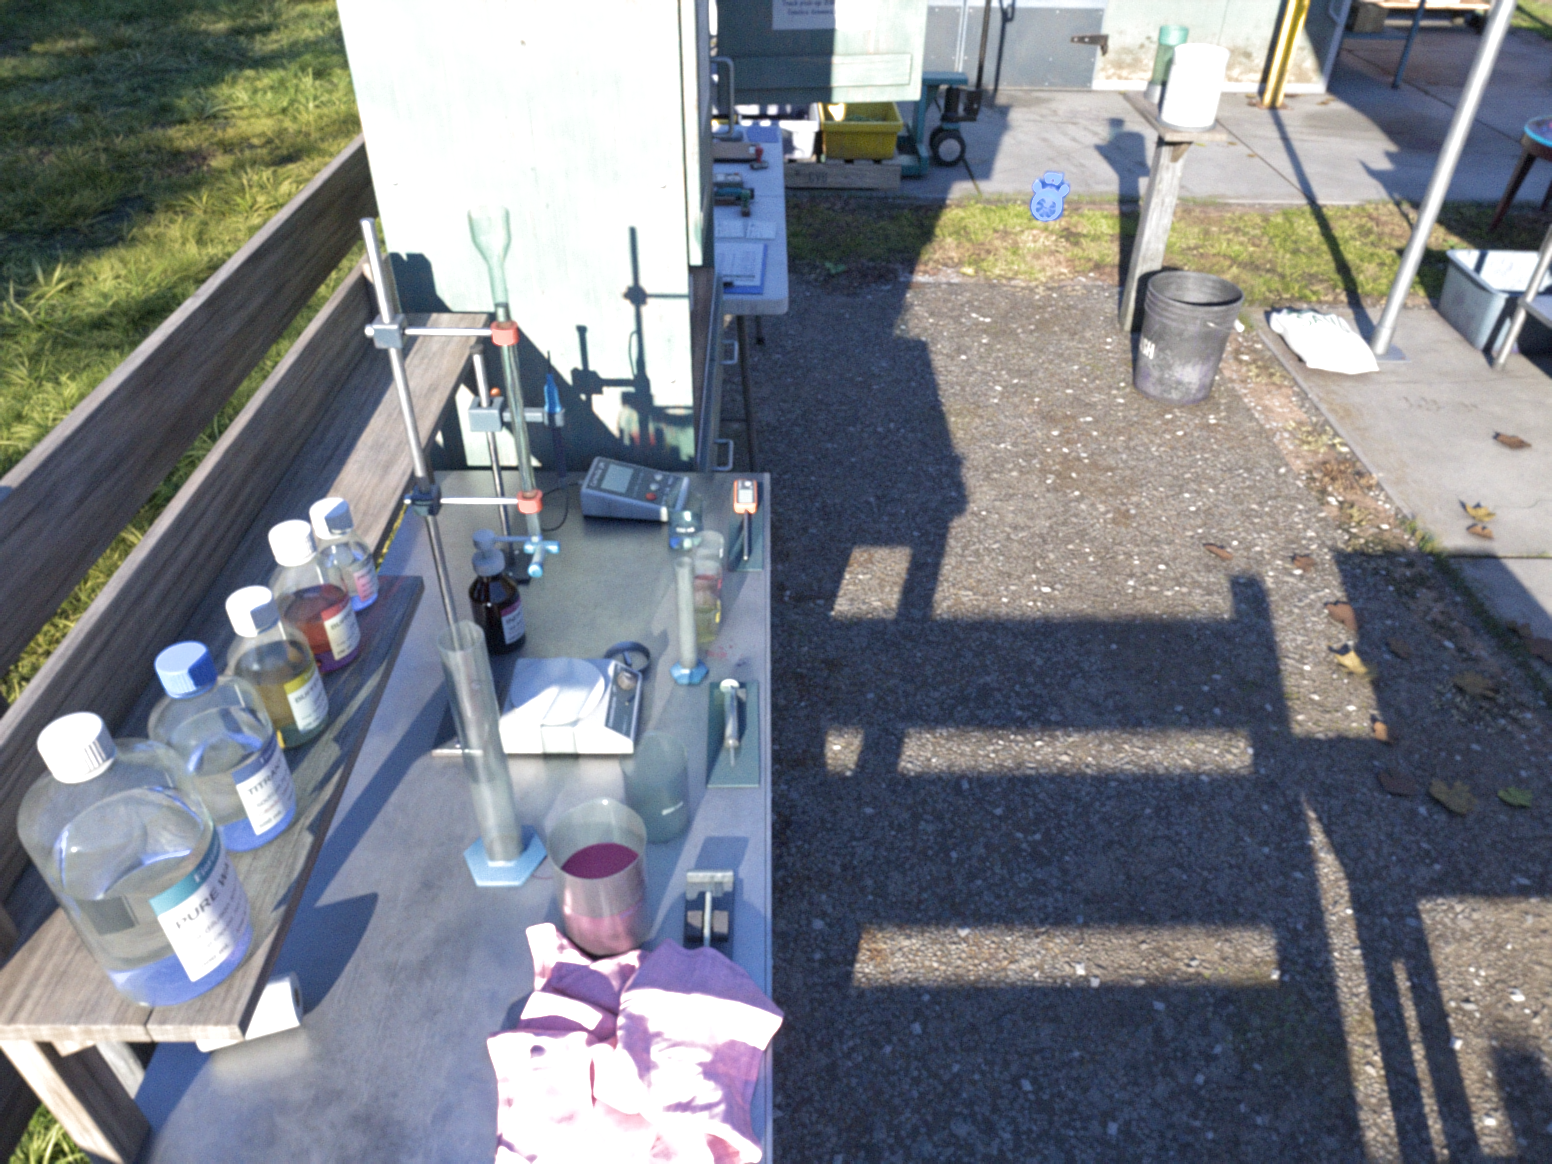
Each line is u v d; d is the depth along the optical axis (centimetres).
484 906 109.5
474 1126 92.1
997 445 352.0
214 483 107.2
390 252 157.3
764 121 530.6
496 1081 95.3
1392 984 199.9
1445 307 434.4
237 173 553.1
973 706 256.3
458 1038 98.4
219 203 510.2
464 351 147.9
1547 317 373.1
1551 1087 184.7
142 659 94.9
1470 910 213.0
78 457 116.9
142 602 94.8
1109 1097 182.4
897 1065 186.3
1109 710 255.9
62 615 275.1
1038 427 361.7
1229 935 207.7
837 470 338.1
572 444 176.8
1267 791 236.7
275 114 635.9
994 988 198.2
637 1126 91.2
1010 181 565.8
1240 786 237.7
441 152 149.0
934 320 427.6
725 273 269.9
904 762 241.9
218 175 541.6
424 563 154.7
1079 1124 178.7
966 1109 180.5
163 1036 70.8
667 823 118.3
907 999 196.2
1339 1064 187.5
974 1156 174.4
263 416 117.7
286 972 103.3
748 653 140.6
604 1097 93.0
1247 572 299.7
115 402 123.6
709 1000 96.6
